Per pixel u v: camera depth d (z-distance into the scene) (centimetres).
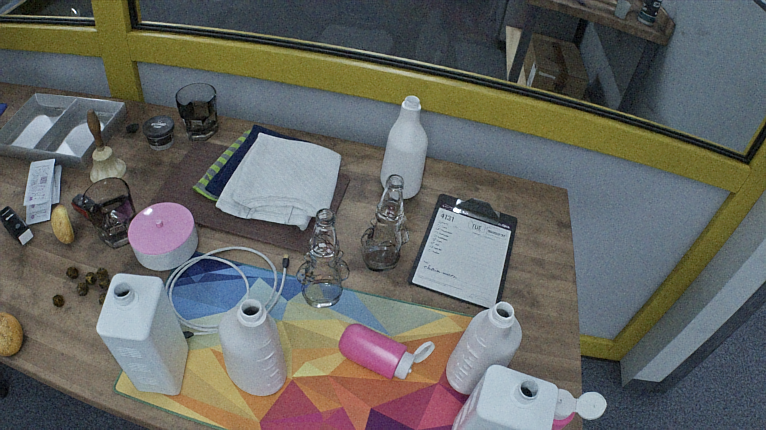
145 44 109.3
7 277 74.0
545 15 295.7
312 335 76.2
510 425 51.6
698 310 126.2
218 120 109.6
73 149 97.6
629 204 120.4
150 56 111.7
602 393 160.0
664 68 175.7
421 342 77.6
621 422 152.5
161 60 112.2
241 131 107.7
